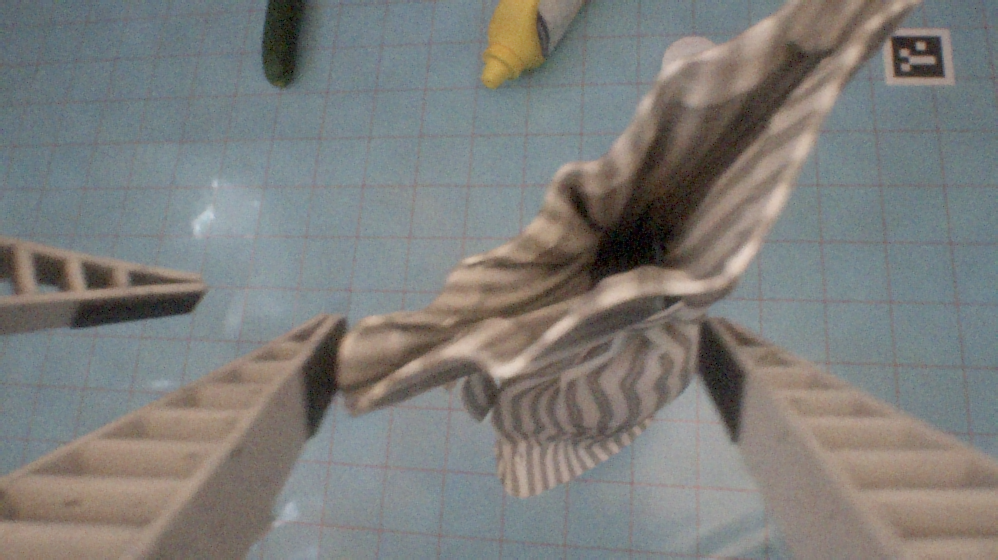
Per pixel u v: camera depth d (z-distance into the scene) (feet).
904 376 1.933
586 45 2.371
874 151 2.116
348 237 2.319
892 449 0.266
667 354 0.692
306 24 2.581
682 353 0.706
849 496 0.235
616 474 1.986
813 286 2.038
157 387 2.284
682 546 1.908
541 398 0.885
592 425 0.906
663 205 0.558
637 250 1.008
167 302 0.499
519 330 0.347
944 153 2.081
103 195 2.522
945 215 2.032
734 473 1.937
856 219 2.070
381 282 2.257
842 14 0.350
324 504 2.094
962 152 2.073
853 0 0.344
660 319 0.581
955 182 2.053
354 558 2.038
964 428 1.873
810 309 2.022
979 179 2.044
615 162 0.409
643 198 0.505
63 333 2.395
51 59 2.740
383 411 2.142
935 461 0.260
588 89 2.325
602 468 1.996
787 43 0.372
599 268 1.033
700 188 0.523
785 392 0.318
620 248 0.901
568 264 0.527
